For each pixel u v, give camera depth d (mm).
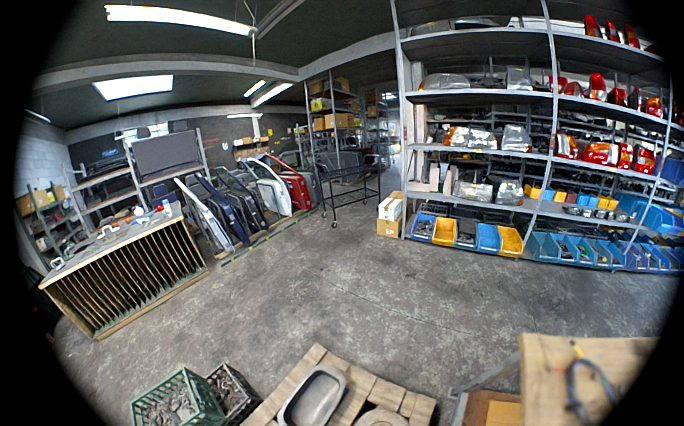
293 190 2839
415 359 744
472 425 237
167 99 2883
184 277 1271
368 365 752
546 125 2639
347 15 1983
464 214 1918
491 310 918
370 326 1033
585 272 745
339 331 1009
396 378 648
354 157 4129
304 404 455
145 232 892
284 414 364
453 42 1140
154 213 1320
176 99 3176
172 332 732
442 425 330
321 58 3528
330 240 2195
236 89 4372
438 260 1610
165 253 1187
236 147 5812
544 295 814
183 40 1332
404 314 1094
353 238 2202
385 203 2118
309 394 510
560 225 1141
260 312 1139
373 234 2251
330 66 3499
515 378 404
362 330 1006
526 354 201
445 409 408
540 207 1100
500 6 762
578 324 431
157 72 1399
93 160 1513
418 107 2885
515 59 1574
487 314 899
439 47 1270
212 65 2170
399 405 445
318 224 2643
